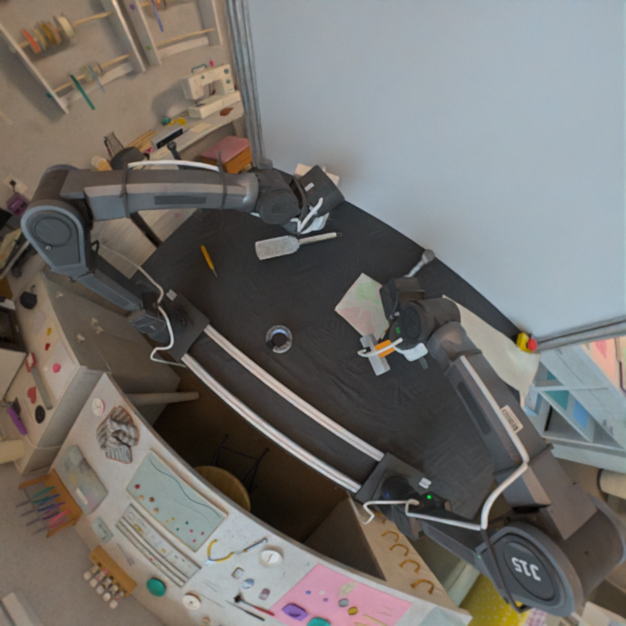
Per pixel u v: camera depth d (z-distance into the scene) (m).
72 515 0.351
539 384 0.730
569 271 0.298
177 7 0.538
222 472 0.661
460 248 0.523
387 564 0.467
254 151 0.671
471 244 0.485
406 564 0.496
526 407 0.934
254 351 0.518
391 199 0.561
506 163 0.268
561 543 0.052
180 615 0.283
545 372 0.772
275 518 0.980
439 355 0.217
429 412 0.470
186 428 1.147
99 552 0.317
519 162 0.247
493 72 0.165
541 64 0.117
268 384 0.474
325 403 0.481
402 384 0.494
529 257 0.368
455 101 0.243
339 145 0.506
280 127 0.550
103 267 0.232
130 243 1.053
